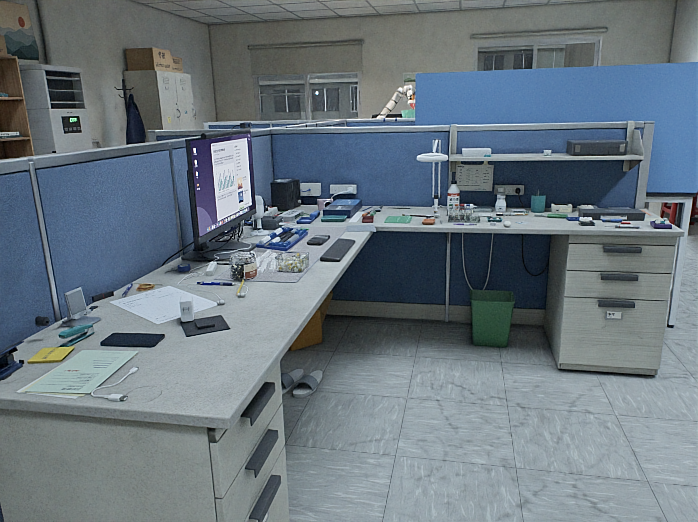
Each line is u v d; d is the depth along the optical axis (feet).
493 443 7.342
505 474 6.726
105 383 4.029
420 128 10.455
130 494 3.940
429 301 11.325
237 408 3.659
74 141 18.048
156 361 4.361
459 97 10.568
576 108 10.192
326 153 10.941
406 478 6.695
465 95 10.536
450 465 6.916
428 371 9.364
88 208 5.777
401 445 7.345
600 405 8.199
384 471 6.832
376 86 28.780
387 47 28.175
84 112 18.480
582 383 8.848
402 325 11.354
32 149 16.598
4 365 4.249
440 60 27.841
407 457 7.092
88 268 5.805
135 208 6.600
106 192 6.059
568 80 10.099
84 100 18.467
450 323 11.396
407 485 6.571
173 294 5.941
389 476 6.738
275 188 10.535
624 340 8.851
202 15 26.846
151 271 6.979
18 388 3.992
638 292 8.614
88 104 20.468
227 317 5.248
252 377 4.059
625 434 7.477
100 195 5.961
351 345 10.461
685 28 24.140
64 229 5.441
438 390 8.734
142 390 3.913
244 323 5.089
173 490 3.854
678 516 5.999
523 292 10.895
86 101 20.357
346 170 10.952
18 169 4.856
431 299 11.306
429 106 10.726
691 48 23.415
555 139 10.047
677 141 9.988
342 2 24.368
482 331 10.180
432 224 9.054
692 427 7.605
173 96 23.478
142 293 6.000
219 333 4.876
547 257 10.626
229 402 3.721
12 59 15.950
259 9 25.582
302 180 11.183
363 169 10.880
